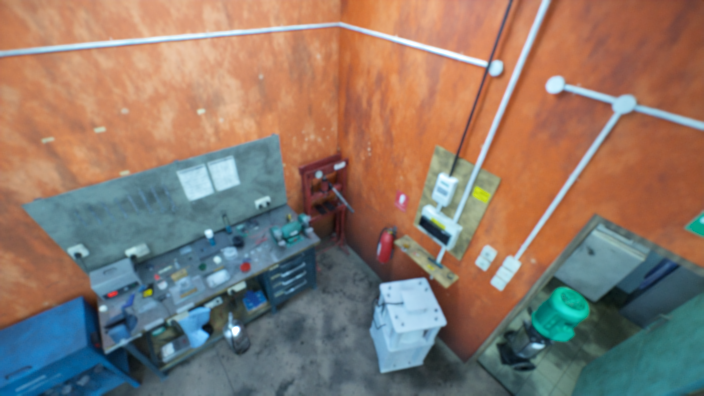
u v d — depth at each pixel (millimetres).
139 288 2310
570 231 1574
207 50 1935
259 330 3001
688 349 1667
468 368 2796
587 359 2902
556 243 1660
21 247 1915
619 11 1116
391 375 2723
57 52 1523
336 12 2329
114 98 1778
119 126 1874
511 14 1407
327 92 2711
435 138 2066
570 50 1281
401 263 3043
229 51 2019
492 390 2658
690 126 1083
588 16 1192
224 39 1960
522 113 1541
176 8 1717
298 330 3018
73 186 1904
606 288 3196
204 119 2174
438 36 1752
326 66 2550
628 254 2909
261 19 2028
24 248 1929
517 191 1729
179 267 2473
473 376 2743
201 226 2644
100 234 2140
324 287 3425
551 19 1292
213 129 2257
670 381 1630
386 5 1965
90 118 1761
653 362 1877
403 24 1916
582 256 3271
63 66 1566
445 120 1942
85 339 2005
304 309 3201
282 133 2663
